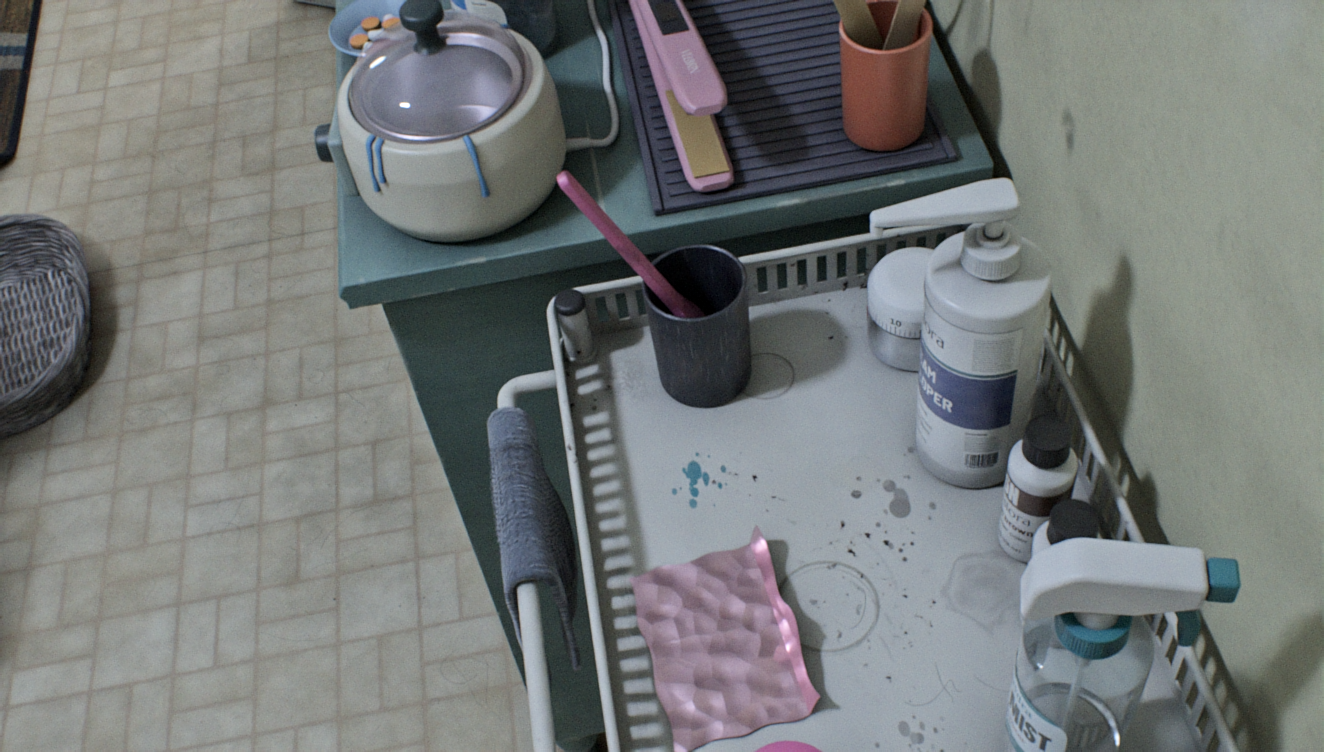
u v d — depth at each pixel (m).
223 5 2.611
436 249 0.948
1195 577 0.590
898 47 0.927
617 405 0.931
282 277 2.133
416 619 1.726
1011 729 0.706
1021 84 0.911
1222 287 0.667
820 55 1.034
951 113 0.987
